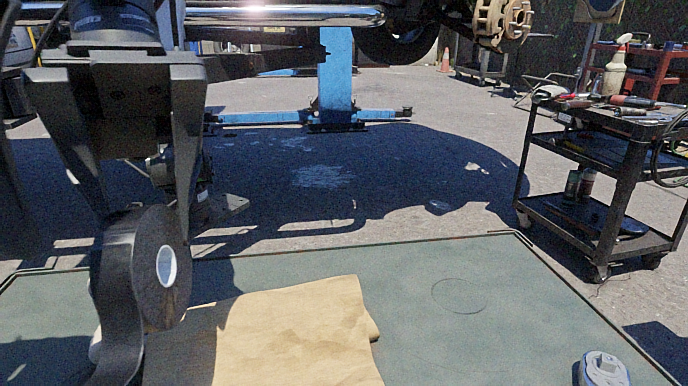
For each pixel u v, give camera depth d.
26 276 0.509
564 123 4.423
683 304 1.724
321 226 2.313
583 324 0.439
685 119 1.548
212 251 2.067
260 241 2.159
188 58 0.241
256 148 3.584
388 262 0.544
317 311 0.391
